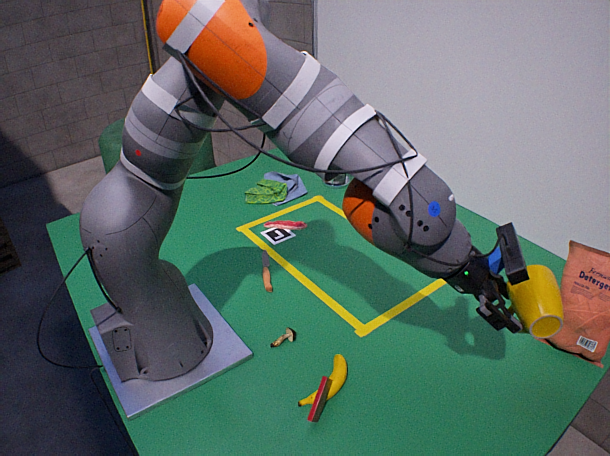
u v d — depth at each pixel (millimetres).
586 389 867
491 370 942
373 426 842
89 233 734
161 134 648
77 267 1306
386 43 1575
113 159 1932
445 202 581
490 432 808
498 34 1197
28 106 3448
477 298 673
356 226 653
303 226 1456
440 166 1581
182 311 921
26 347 2019
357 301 1159
